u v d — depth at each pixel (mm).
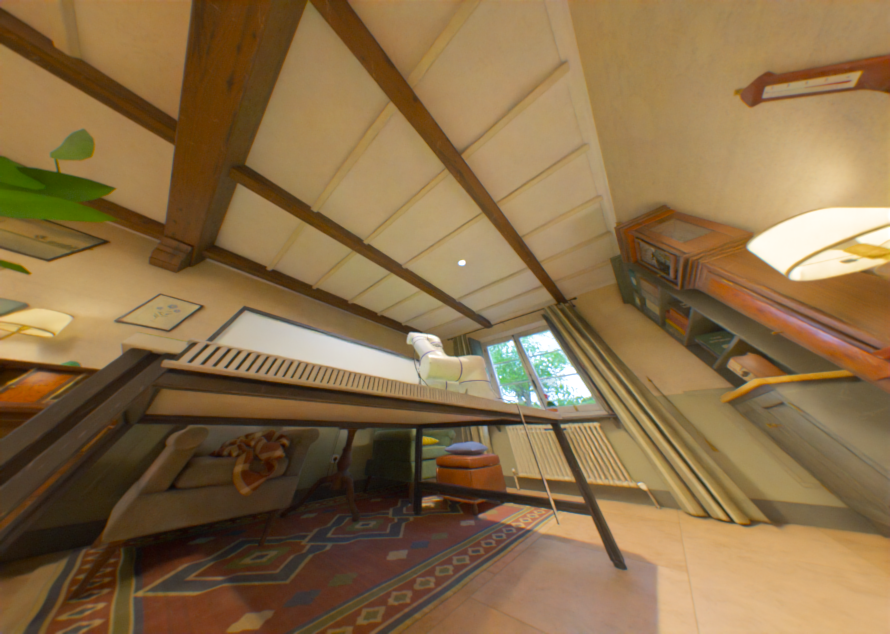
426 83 1222
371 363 1961
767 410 1180
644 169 1266
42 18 1017
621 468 1718
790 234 618
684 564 867
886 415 789
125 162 1549
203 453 1407
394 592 729
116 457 1301
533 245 2281
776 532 1127
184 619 633
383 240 2196
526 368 3017
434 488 1475
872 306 683
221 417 1030
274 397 347
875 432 783
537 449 2151
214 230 1974
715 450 1524
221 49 966
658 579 781
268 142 1456
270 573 842
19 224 1550
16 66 1146
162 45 1092
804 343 860
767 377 1023
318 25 1045
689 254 1064
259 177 1599
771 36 574
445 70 1180
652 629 583
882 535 1060
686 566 854
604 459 1809
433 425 1808
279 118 1347
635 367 2122
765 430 1377
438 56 1133
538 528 1207
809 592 707
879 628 575
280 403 674
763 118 695
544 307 3253
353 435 1910
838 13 479
